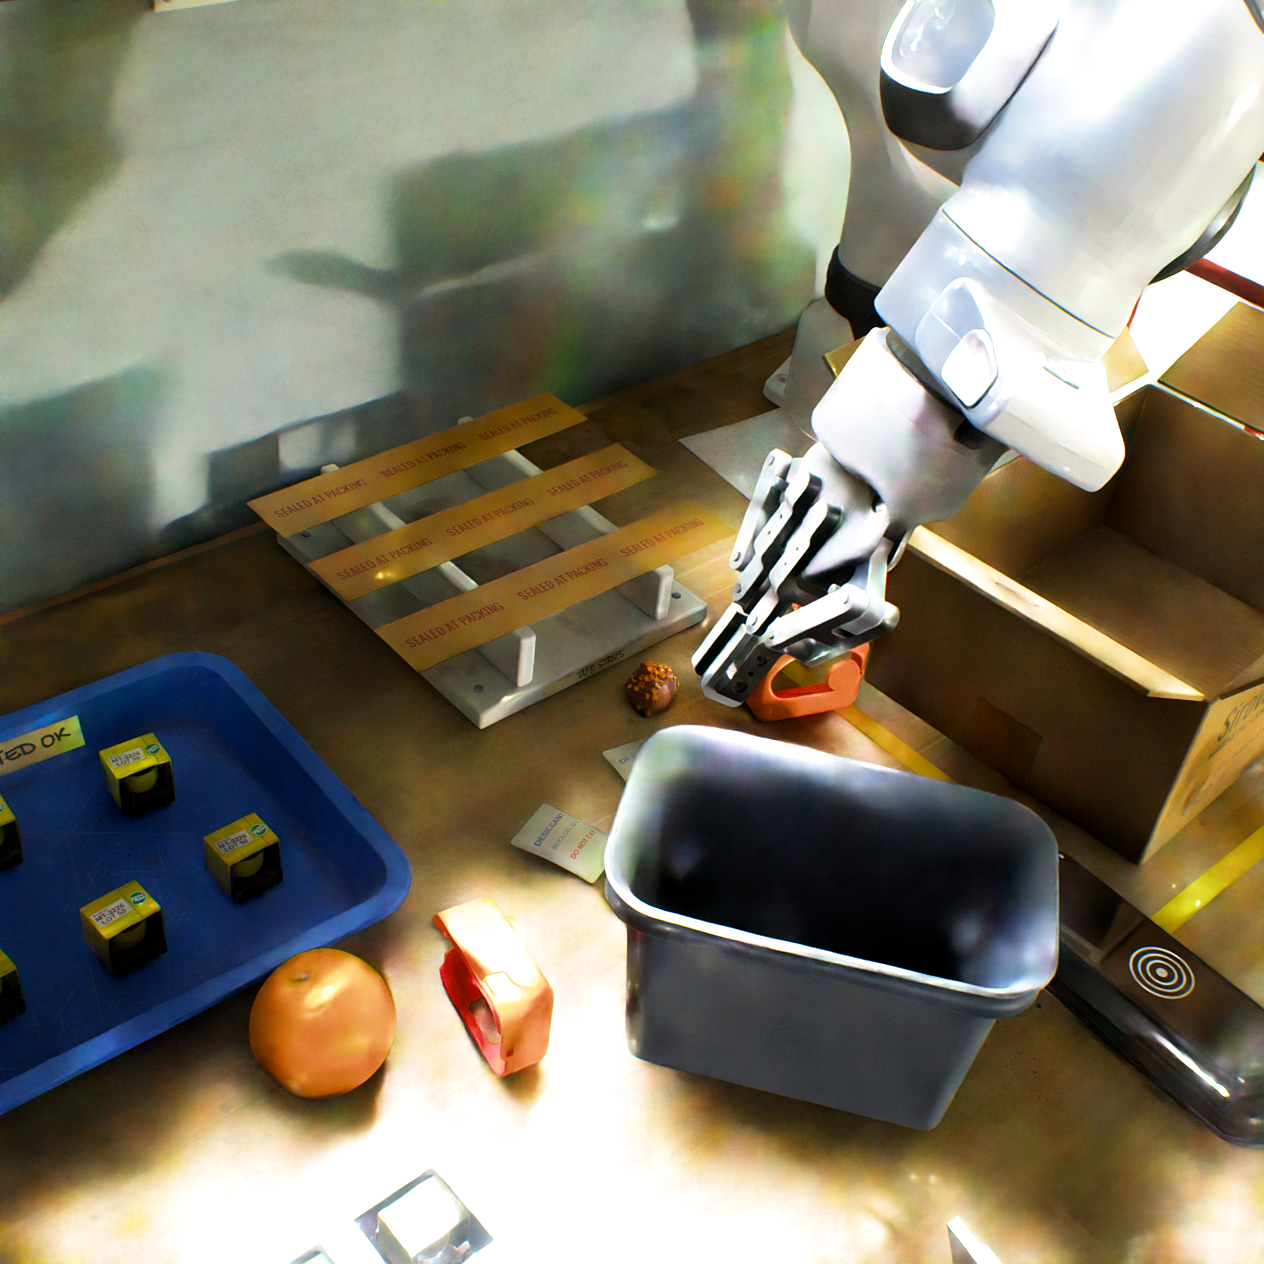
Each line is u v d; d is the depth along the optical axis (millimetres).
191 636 1047
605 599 1100
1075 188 589
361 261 1116
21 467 1020
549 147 1177
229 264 1043
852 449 650
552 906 899
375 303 1145
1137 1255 767
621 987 860
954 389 599
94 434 1043
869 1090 792
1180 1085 835
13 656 1014
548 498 1114
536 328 1271
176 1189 742
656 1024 796
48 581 1082
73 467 1046
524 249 1215
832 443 656
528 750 996
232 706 965
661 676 1026
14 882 870
